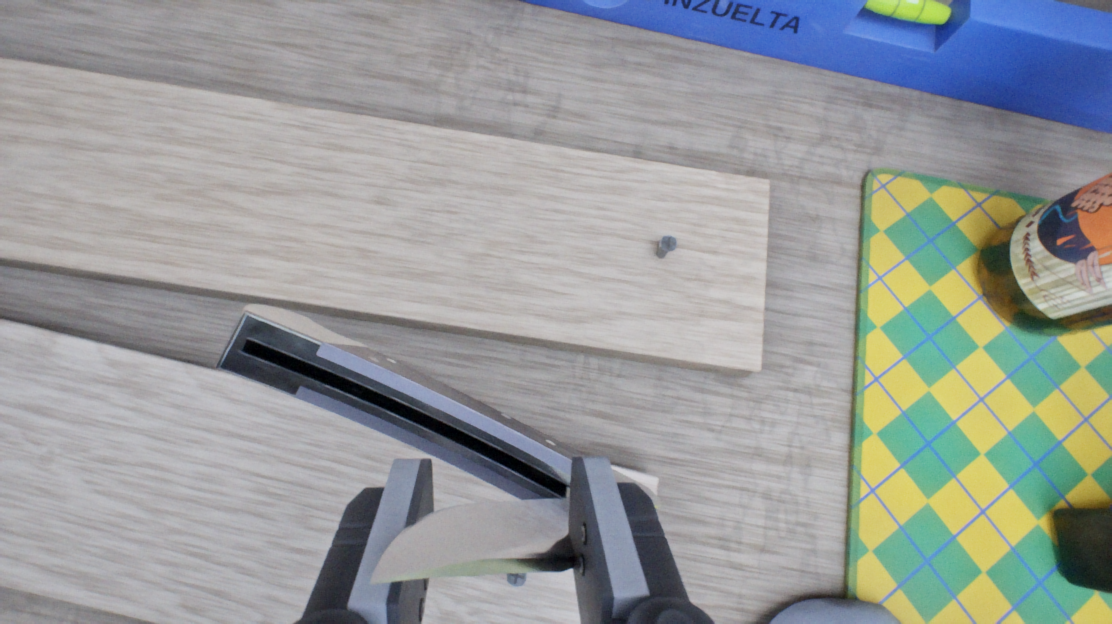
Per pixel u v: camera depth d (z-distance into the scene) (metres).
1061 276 0.242
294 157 0.265
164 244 0.251
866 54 0.302
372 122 0.271
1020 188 0.307
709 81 0.312
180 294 0.265
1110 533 0.231
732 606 0.246
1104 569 0.233
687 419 0.265
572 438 0.260
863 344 0.275
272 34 0.303
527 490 0.155
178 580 0.218
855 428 0.265
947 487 0.261
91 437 0.229
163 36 0.299
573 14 0.318
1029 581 0.252
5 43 0.292
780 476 0.261
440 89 0.301
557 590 0.225
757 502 0.258
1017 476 0.264
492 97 0.302
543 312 0.253
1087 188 0.238
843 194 0.300
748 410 0.268
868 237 0.290
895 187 0.298
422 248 0.257
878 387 0.270
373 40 0.306
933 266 0.288
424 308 0.250
